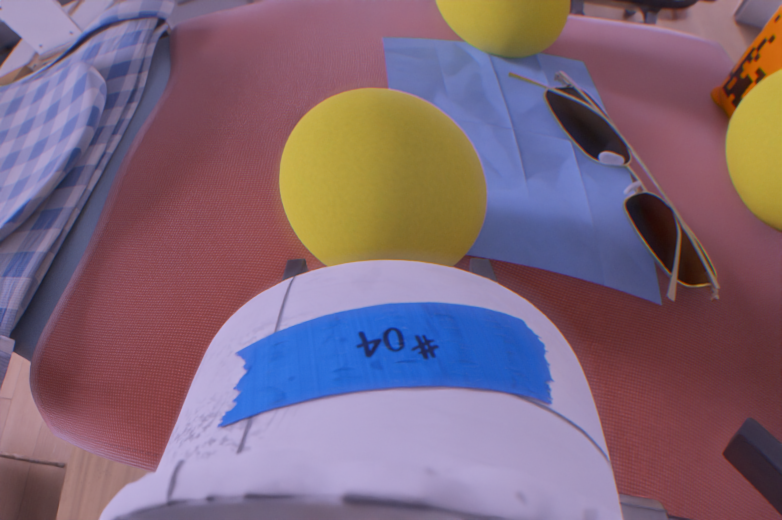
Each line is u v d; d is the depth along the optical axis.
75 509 0.457
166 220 0.189
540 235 0.112
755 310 0.057
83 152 0.195
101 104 0.182
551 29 0.060
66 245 0.219
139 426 0.192
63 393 0.214
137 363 0.192
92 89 0.176
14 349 0.236
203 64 0.179
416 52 0.122
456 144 0.075
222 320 0.175
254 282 0.169
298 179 0.102
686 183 0.064
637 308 0.094
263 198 0.166
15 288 0.211
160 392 0.186
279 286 0.063
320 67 0.148
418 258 0.102
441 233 0.092
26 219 0.222
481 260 0.066
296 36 0.151
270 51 0.160
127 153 0.202
